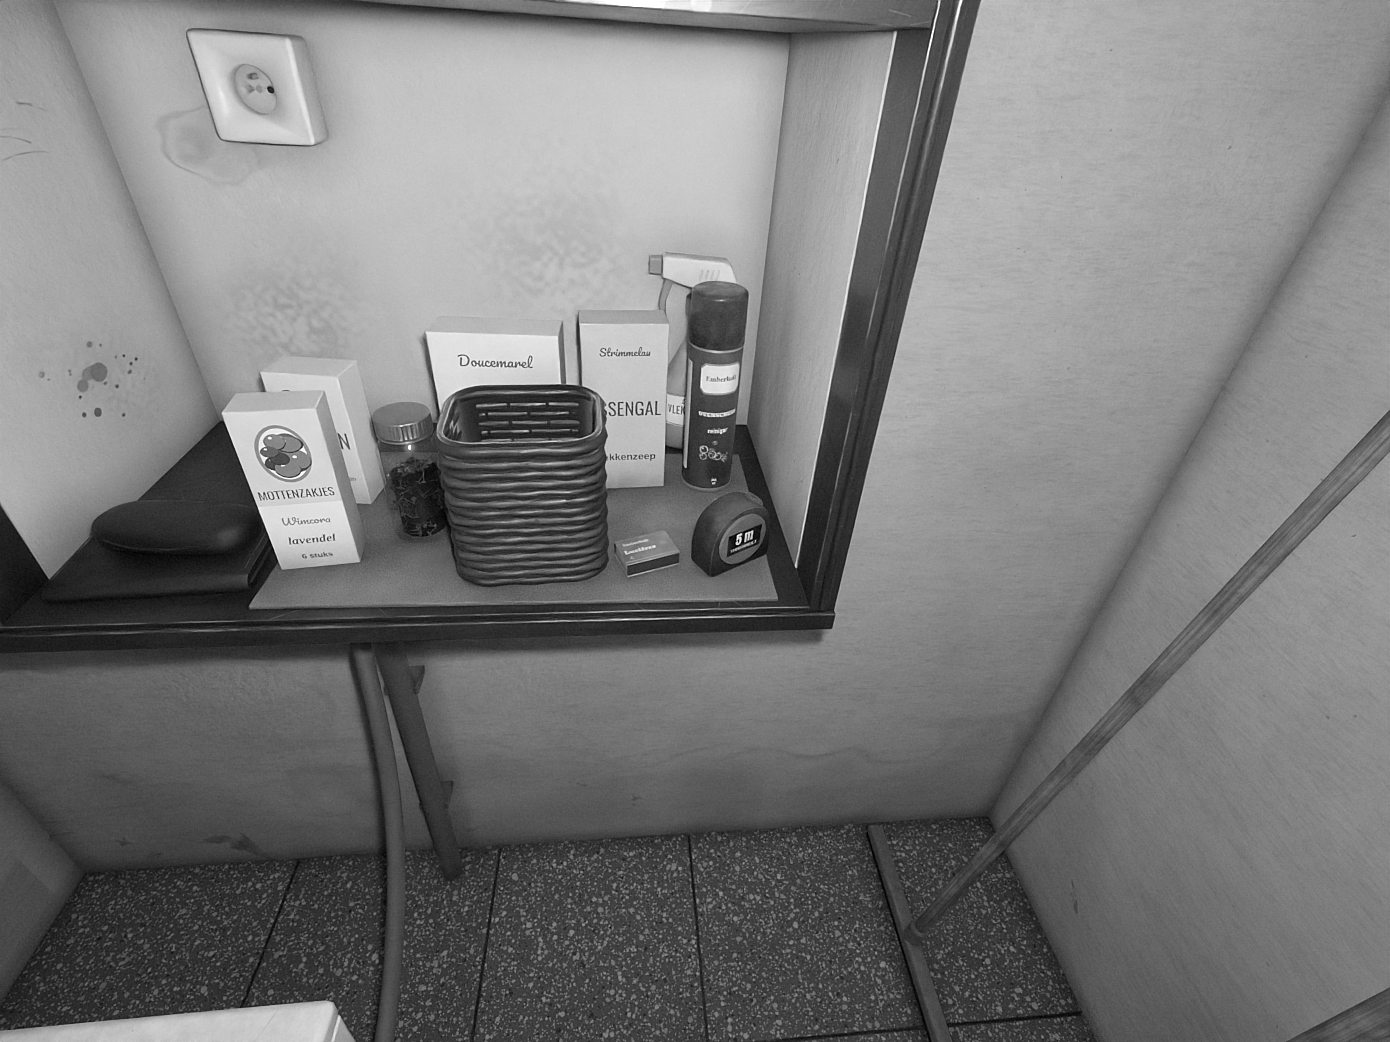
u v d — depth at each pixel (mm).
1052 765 1310
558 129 676
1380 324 745
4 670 1024
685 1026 1180
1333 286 793
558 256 745
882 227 431
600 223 730
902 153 400
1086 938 1221
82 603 558
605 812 1392
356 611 568
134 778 1193
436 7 613
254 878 1344
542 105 663
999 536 1055
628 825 1428
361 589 584
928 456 956
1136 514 1055
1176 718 1018
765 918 1333
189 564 575
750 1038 1172
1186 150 752
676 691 1196
